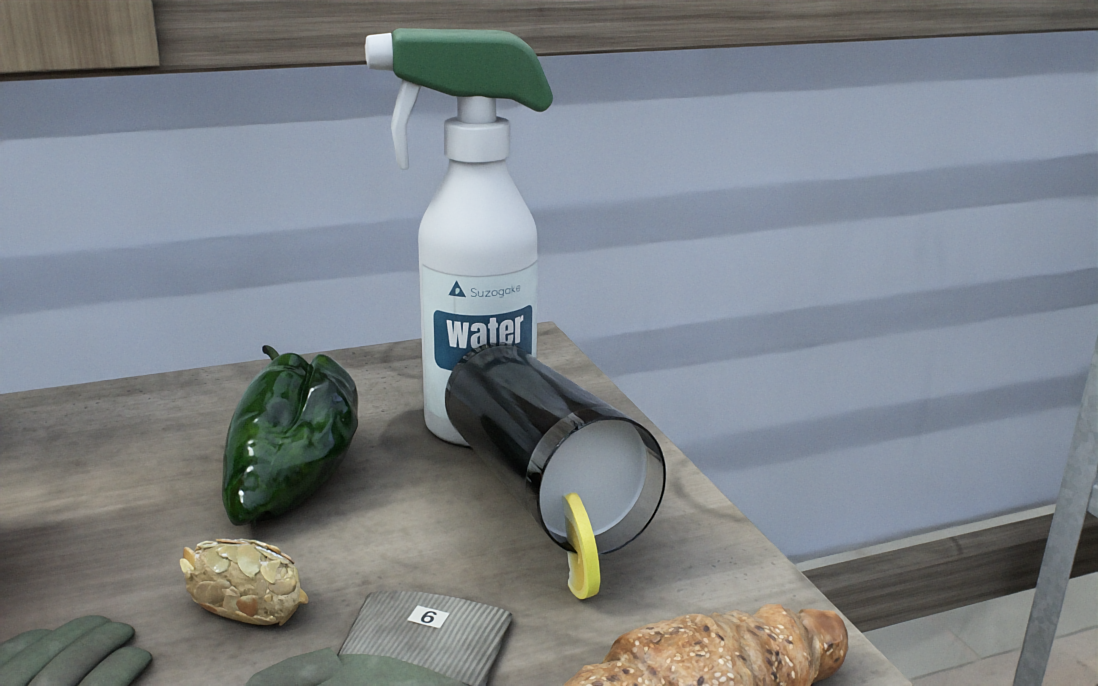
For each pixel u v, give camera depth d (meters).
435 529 0.562
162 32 0.713
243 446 0.555
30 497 0.586
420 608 0.486
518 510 0.580
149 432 0.656
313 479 0.563
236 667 0.463
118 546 0.545
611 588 0.518
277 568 0.479
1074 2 0.966
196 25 0.719
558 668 0.465
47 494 0.589
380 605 0.493
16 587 0.513
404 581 0.521
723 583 0.522
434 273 0.603
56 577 0.521
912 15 0.912
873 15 0.899
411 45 0.560
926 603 1.219
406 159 0.589
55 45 0.682
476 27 0.785
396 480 0.607
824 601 0.510
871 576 1.172
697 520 0.573
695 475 0.616
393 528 0.563
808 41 0.887
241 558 0.479
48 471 0.612
